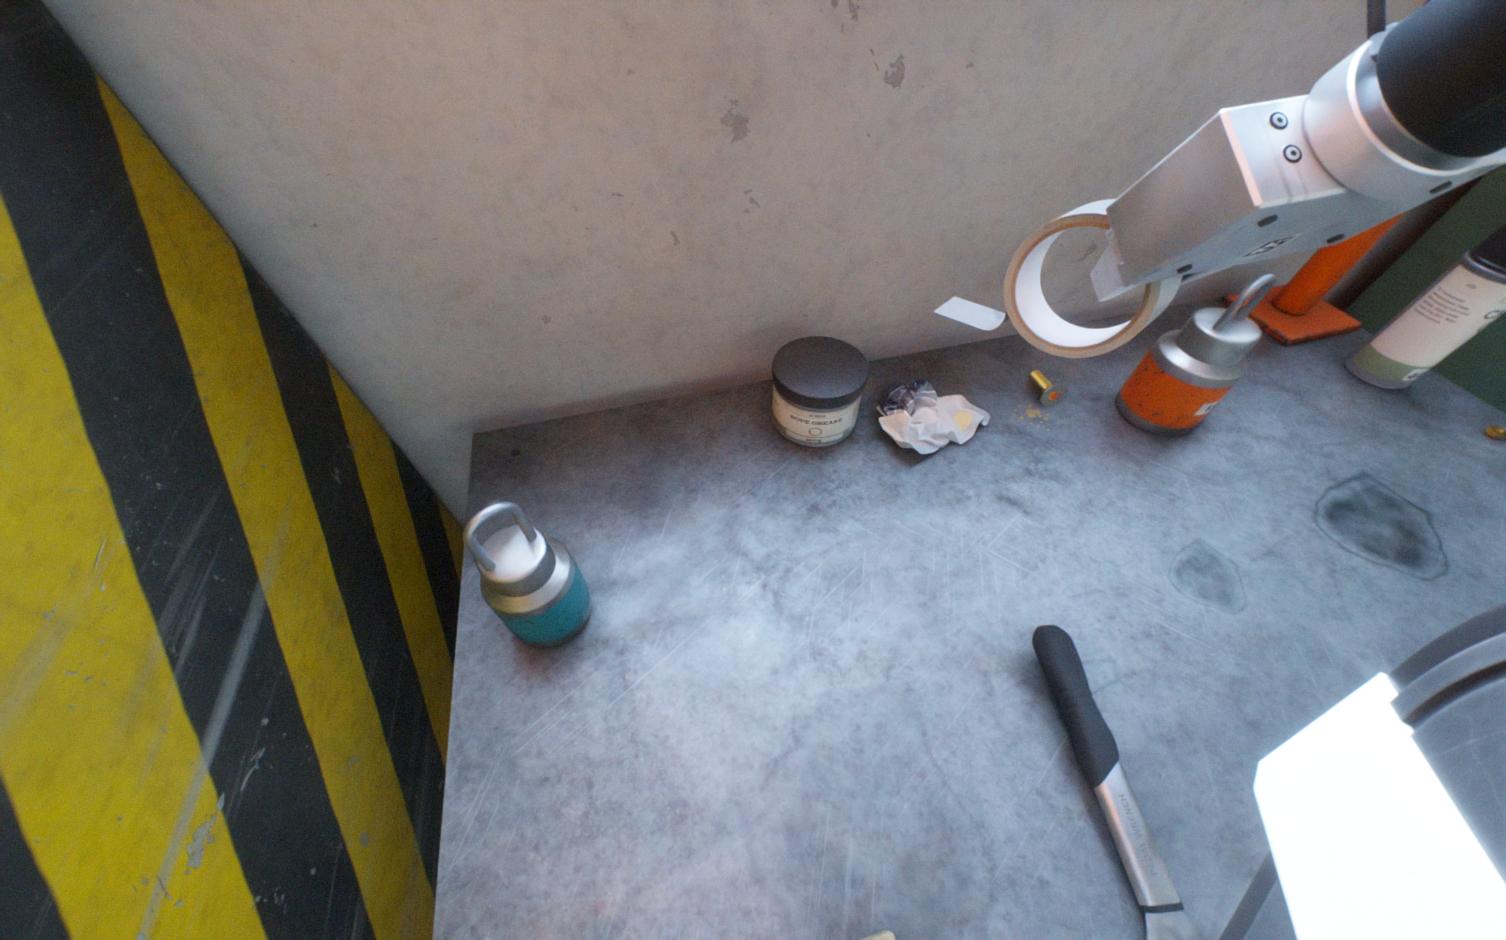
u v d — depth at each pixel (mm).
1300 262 833
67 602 267
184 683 318
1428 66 176
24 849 231
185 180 409
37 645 251
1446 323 588
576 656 453
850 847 367
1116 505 548
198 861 303
